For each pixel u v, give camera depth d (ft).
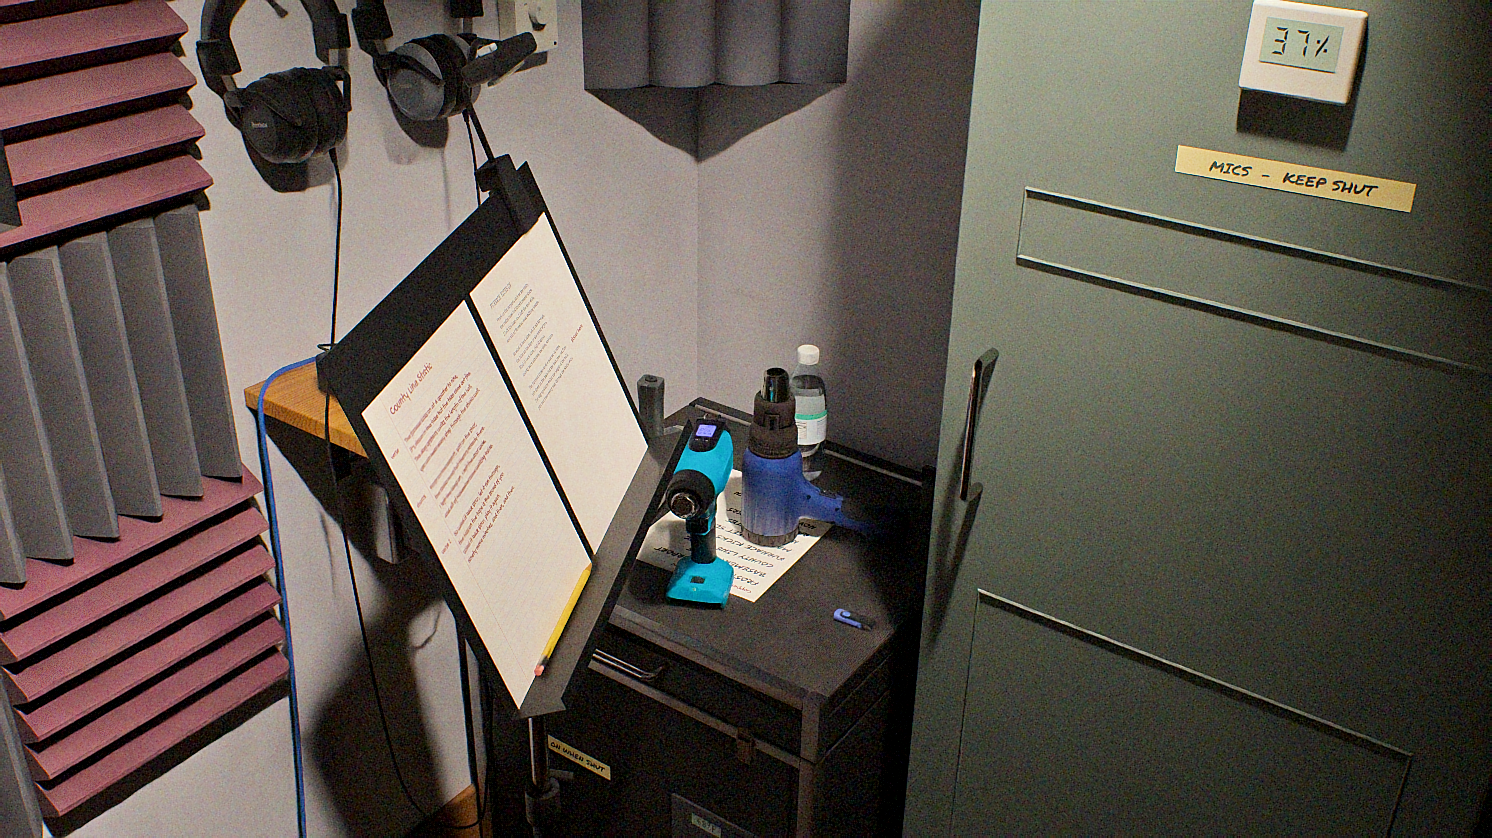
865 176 6.657
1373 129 3.813
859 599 6.059
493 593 3.771
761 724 5.656
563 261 4.729
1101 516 4.770
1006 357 4.748
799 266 7.082
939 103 6.289
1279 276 4.111
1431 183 3.780
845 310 7.021
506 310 4.247
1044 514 4.900
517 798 6.902
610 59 6.279
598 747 6.354
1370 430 4.129
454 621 6.634
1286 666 4.581
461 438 3.815
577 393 4.580
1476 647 4.193
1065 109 4.295
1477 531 4.061
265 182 5.045
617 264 6.891
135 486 4.817
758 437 6.183
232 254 5.016
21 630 4.626
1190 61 4.024
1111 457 4.661
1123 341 4.477
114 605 4.823
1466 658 4.223
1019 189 4.485
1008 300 4.660
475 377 3.969
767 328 7.356
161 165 4.598
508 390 4.150
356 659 6.150
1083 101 4.252
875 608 6.004
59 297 4.337
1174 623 4.764
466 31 5.462
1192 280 4.268
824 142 6.717
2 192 2.995
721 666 5.656
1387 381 4.047
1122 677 4.971
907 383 6.972
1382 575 4.276
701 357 7.703
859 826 6.165
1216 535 4.547
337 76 4.951
